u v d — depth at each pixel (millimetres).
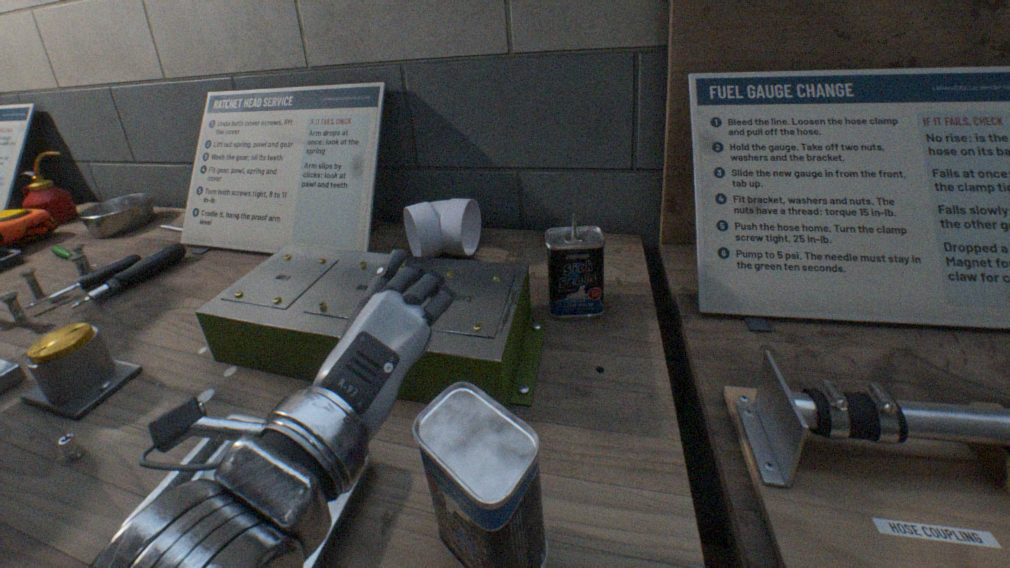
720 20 510
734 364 389
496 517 179
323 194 657
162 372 422
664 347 728
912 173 431
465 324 378
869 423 259
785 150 470
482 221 732
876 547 227
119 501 291
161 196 923
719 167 484
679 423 662
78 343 384
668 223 611
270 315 406
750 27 504
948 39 455
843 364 374
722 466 296
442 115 685
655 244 669
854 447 287
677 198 596
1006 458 247
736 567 256
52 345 377
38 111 943
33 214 747
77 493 297
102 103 876
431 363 353
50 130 954
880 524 238
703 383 372
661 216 618
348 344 246
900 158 437
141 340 473
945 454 273
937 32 455
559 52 609
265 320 398
